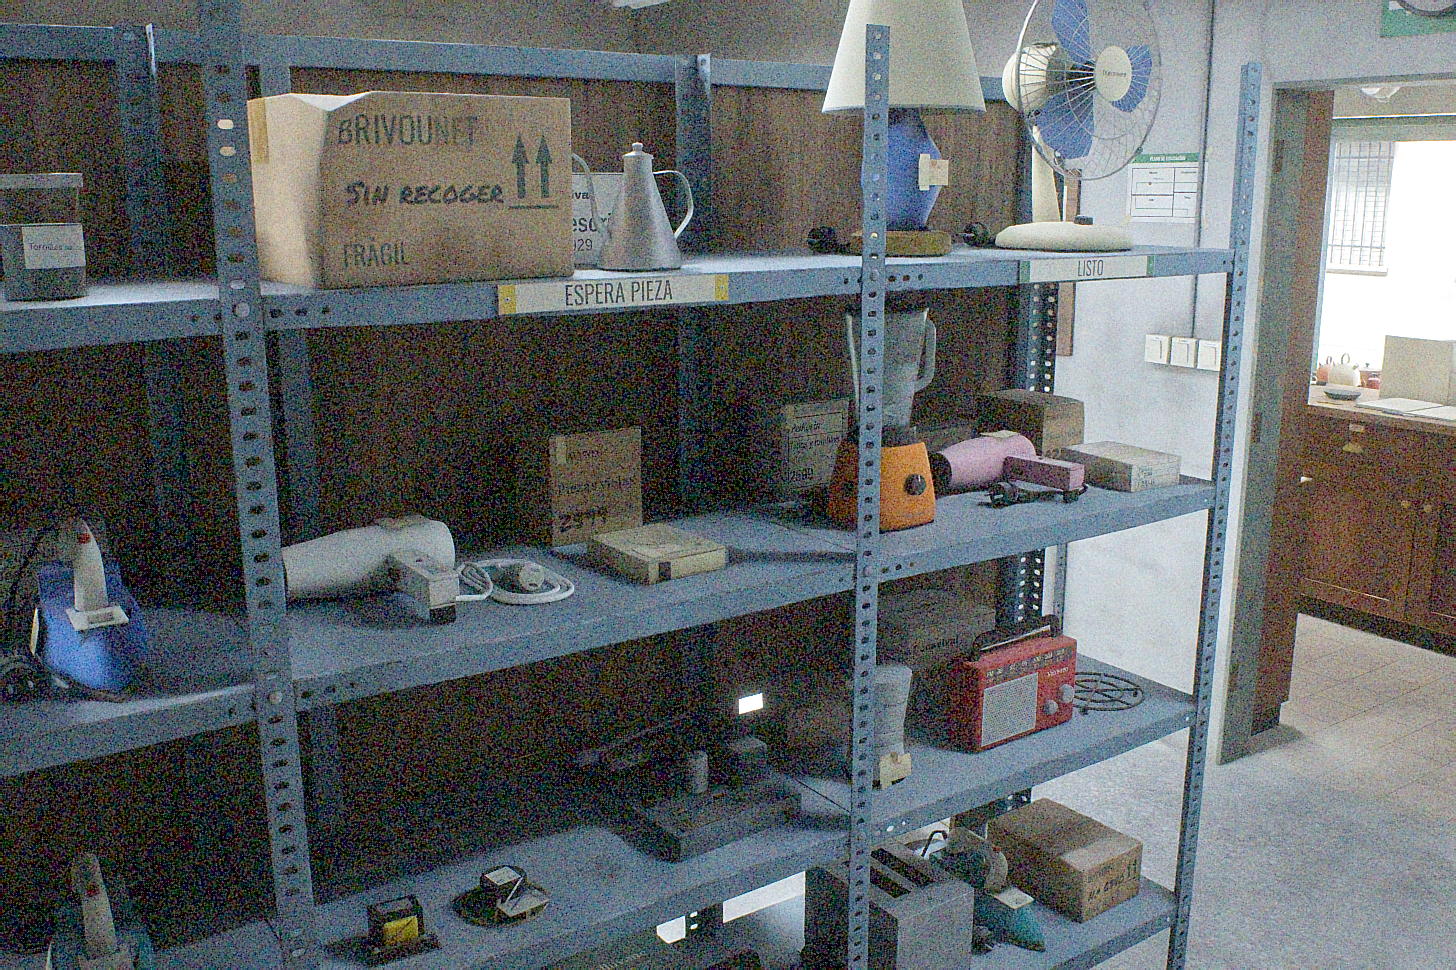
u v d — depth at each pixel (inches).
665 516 79.43
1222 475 86.58
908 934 80.41
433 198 54.18
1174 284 158.04
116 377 64.52
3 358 61.43
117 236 63.33
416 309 53.00
